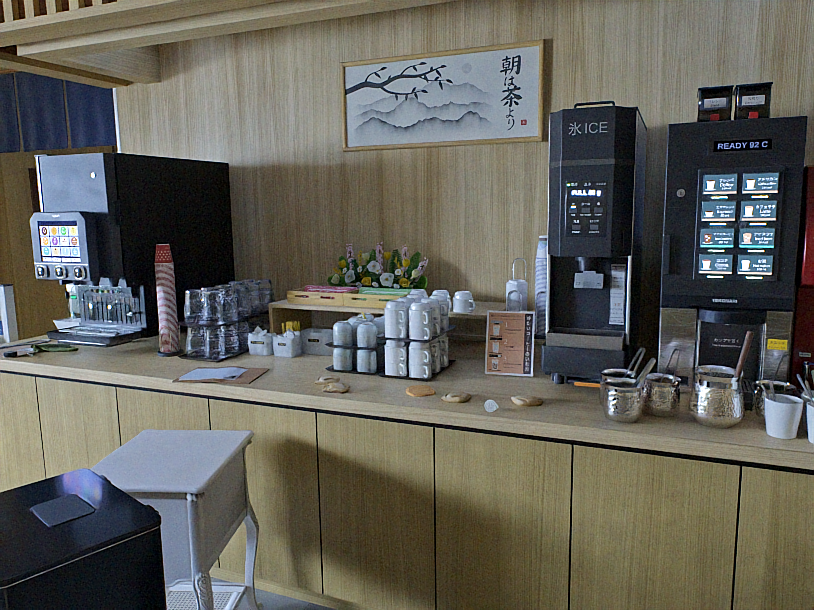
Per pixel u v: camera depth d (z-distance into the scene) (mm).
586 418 1849
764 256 1839
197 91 3373
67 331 2719
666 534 1766
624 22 2536
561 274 2165
